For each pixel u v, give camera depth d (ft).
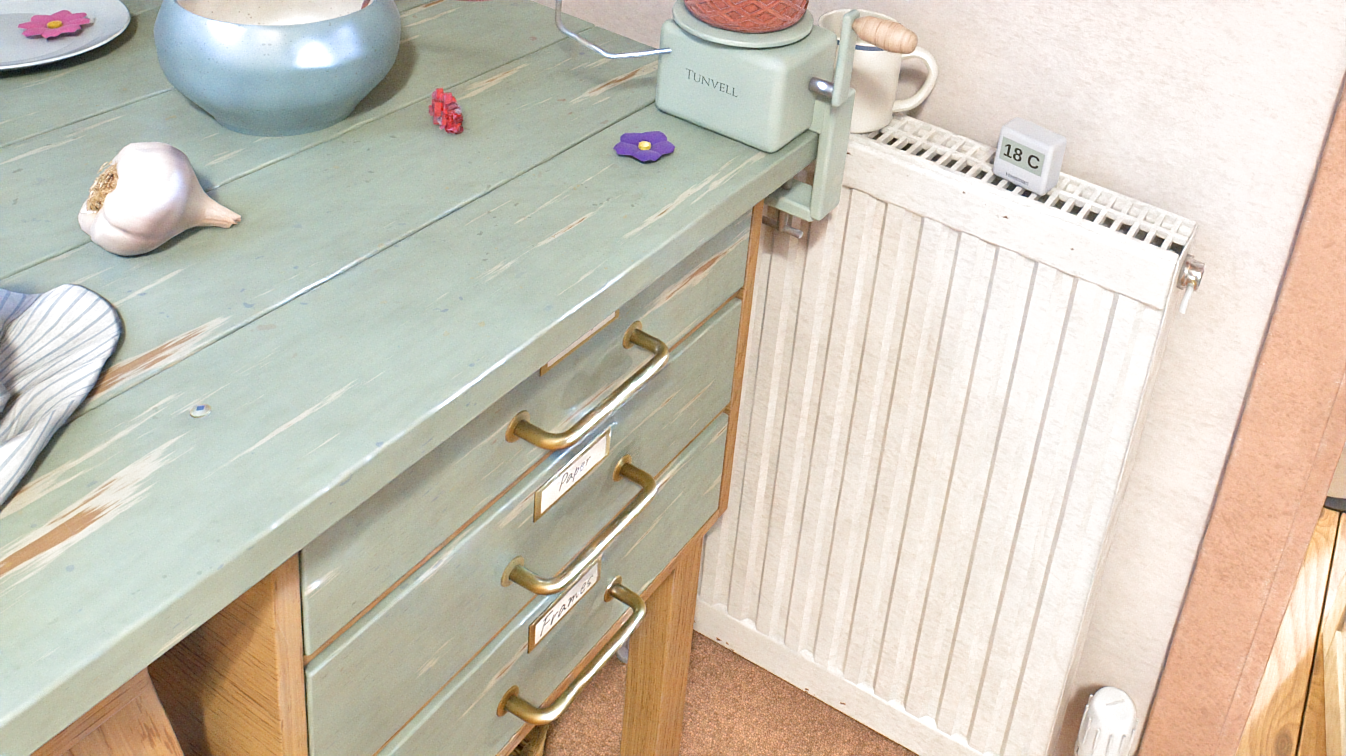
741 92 2.752
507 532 2.348
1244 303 3.256
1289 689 4.734
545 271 2.243
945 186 3.140
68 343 1.831
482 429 2.173
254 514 1.641
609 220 2.431
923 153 3.354
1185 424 3.435
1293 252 3.113
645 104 2.912
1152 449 3.504
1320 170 3.020
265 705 1.907
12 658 1.401
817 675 3.855
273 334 1.966
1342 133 2.968
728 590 3.949
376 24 2.517
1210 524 3.441
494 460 2.236
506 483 2.295
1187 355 3.371
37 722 1.375
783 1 2.727
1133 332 3.045
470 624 2.322
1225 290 3.268
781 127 2.764
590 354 2.440
